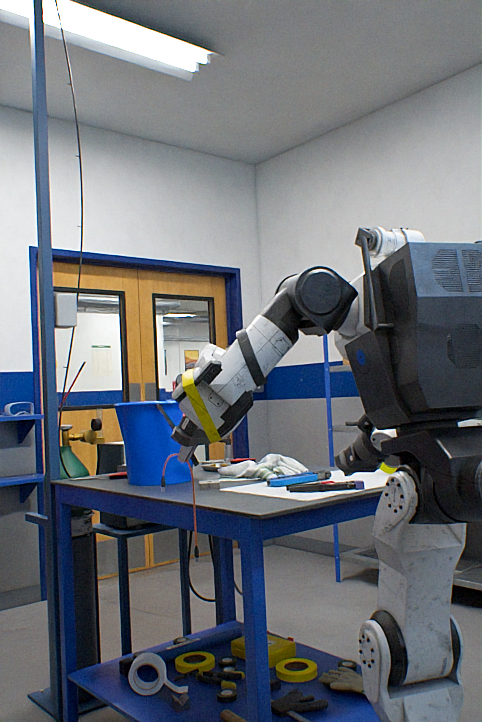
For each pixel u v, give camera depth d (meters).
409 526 1.345
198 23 3.181
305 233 4.779
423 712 1.316
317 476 2.033
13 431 3.859
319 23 3.232
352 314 1.268
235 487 1.987
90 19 2.976
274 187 5.026
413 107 4.063
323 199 4.641
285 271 4.941
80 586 2.538
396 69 3.737
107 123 4.274
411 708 1.315
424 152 4.006
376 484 1.907
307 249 4.764
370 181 4.322
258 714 1.542
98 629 2.793
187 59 3.435
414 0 3.078
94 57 3.448
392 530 1.283
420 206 4.030
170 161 4.688
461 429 1.201
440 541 1.321
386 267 1.237
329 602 3.610
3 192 3.916
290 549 4.874
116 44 3.178
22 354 3.923
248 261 5.085
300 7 3.090
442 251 1.177
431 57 3.620
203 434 1.569
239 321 4.973
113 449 2.718
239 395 1.230
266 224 5.098
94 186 4.296
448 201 3.882
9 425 3.847
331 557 4.582
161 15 3.100
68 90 3.797
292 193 4.878
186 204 4.751
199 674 2.215
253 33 3.293
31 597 3.855
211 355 1.474
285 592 3.829
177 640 2.552
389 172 4.205
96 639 2.608
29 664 2.949
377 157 4.277
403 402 1.219
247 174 5.138
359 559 3.864
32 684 2.736
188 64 3.436
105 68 3.567
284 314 1.241
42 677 2.801
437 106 3.934
